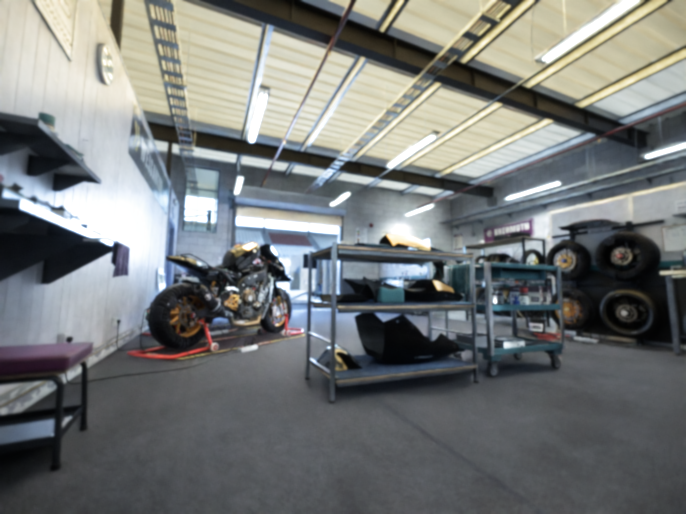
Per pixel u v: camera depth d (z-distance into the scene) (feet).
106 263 9.466
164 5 9.262
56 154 5.527
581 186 24.559
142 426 4.826
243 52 15.480
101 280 9.127
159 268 18.286
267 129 22.920
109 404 5.715
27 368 3.656
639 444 4.487
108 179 9.237
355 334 14.832
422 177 30.057
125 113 10.514
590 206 15.439
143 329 14.917
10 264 4.606
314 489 3.355
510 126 22.322
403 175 29.191
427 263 9.140
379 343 8.087
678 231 12.413
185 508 3.055
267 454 4.044
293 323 19.180
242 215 28.948
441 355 7.290
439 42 14.793
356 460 3.927
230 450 4.135
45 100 5.731
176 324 10.597
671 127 20.841
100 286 9.075
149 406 5.630
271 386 6.829
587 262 14.679
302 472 3.659
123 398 6.024
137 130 11.960
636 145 21.434
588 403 6.085
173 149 26.453
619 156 23.368
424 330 16.654
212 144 22.706
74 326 7.496
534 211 29.240
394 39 13.833
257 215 29.485
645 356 10.726
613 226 14.517
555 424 5.093
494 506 3.138
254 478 3.536
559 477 3.648
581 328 14.762
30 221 4.243
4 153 4.517
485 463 3.908
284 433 4.630
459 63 15.244
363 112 20.548
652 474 3.756
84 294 7.965
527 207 29.228
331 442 4.376
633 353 11.219
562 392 6.718
